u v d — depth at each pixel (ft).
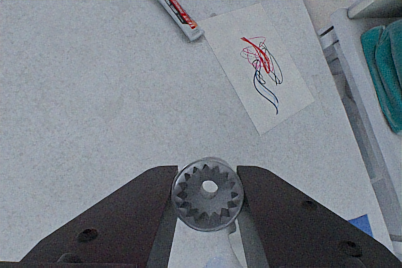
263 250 0.198
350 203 1.486
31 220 0.903
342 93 4.111
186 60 1.277
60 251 0.199
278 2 1.622
